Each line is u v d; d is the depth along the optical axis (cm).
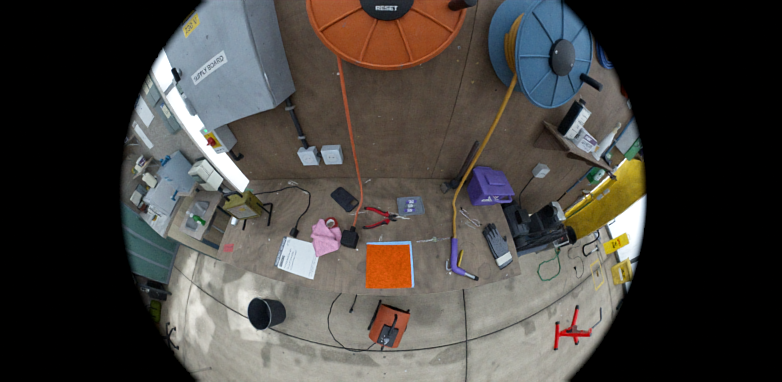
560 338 53.7
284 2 15.9
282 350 77.6
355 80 40.0
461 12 13.8
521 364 55.0
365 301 113.8
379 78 39.6
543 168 59.5
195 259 110.8
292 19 21.0
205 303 81.8
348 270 53.0
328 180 78.9
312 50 30.3
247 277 114.9
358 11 15.6
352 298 115.0
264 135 54.5
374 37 20.3
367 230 62.8
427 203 70.3
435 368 74.0
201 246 86.5
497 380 52.4
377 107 48.2
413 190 74.7
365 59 24.2
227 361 49.4
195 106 23.0
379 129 56.0
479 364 69.0
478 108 44.8
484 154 63.0
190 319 59.1
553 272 106.4
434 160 68.7
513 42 18.1
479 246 56.9
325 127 54.5
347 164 72.1
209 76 18.1
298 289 116.0
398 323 80.6
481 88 38.3
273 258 53.6
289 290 114.3
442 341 89.3
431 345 88.1
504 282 113.7
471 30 23.6
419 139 59.3
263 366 61.5
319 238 57.9
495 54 24.9
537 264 117.5
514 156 61.4
